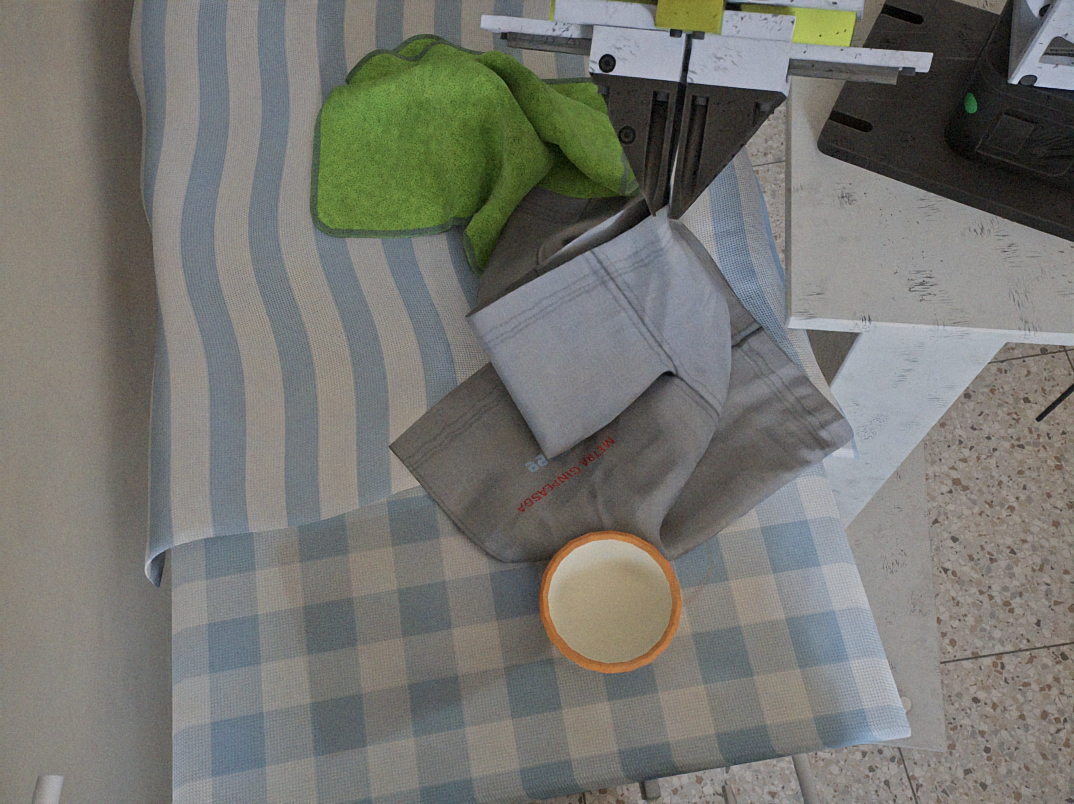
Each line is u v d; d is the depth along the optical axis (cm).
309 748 55.1
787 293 61.2
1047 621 144.9
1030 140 60.0
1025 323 59.8
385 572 58.6
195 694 56.2
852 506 112.7
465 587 58.2
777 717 55.3
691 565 58.5
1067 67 55.2
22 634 51.8
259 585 58.4
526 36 52.2
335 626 57.5
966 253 61.7
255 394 62.9
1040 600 146.0
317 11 74.4
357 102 68.1
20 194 60.3
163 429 61.8
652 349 58.2
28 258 59.8
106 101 79.2
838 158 64.3
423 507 60.1
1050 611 145.4
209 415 61.9
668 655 56.6
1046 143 59.7
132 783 62.8
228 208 68.1
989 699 141.0
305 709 55.8
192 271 66.1
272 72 72.3
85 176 71.6
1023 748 138.7
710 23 47.2
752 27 47.7
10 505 52.6
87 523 61.7
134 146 84.2
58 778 44.0
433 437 61.4
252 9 74.4
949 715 140.2
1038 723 139.8
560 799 136.7
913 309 60.3
